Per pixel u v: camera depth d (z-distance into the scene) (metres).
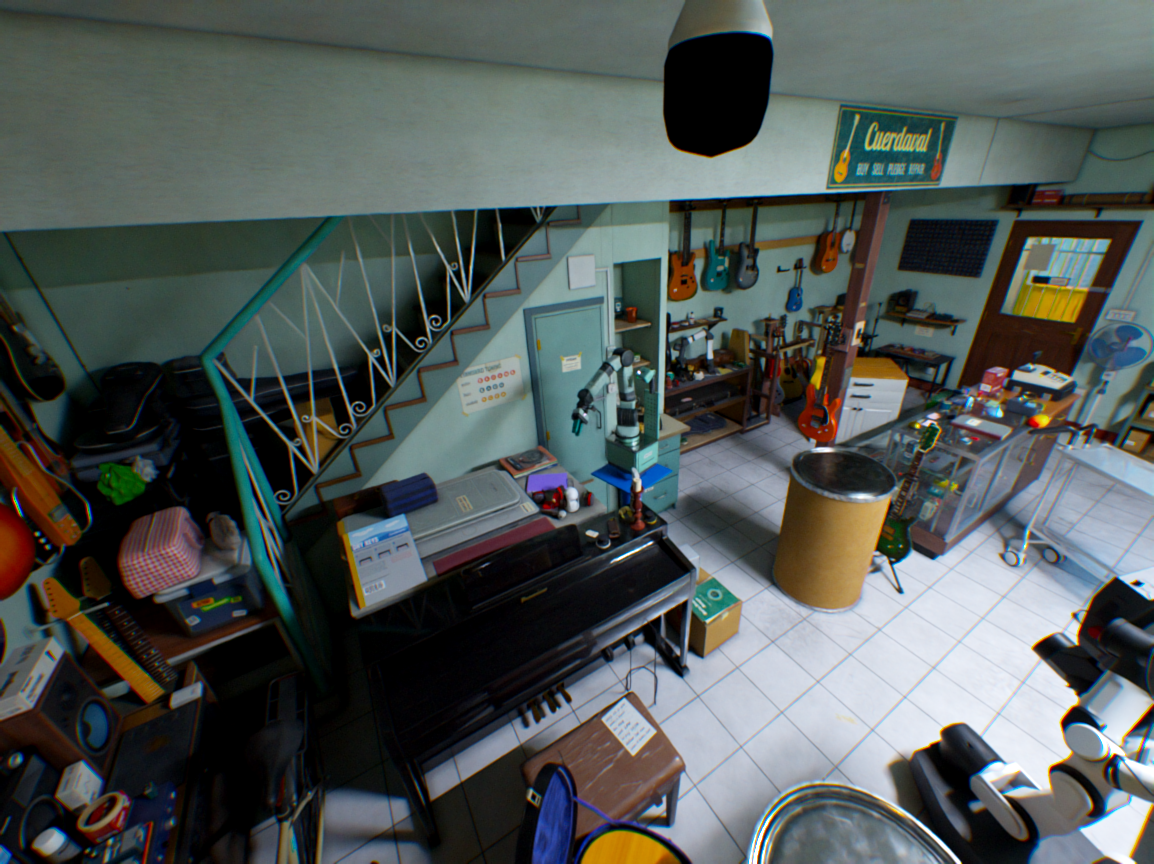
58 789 1.390
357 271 3.034
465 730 2.207
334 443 2.619
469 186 1.592
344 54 1.296
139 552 1.847
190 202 1.241
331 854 1.912
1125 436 4.533
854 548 2.667
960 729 1.923
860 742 2.220
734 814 1.981
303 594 2.504
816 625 2.827
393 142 1.431
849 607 2.916
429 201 1.544
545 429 3.245
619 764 1.729
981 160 3.334
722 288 4.686
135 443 2.289
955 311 5.486
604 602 2.058
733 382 5.081
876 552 3.375
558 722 2.361
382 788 2.123
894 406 4.499
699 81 0.401
